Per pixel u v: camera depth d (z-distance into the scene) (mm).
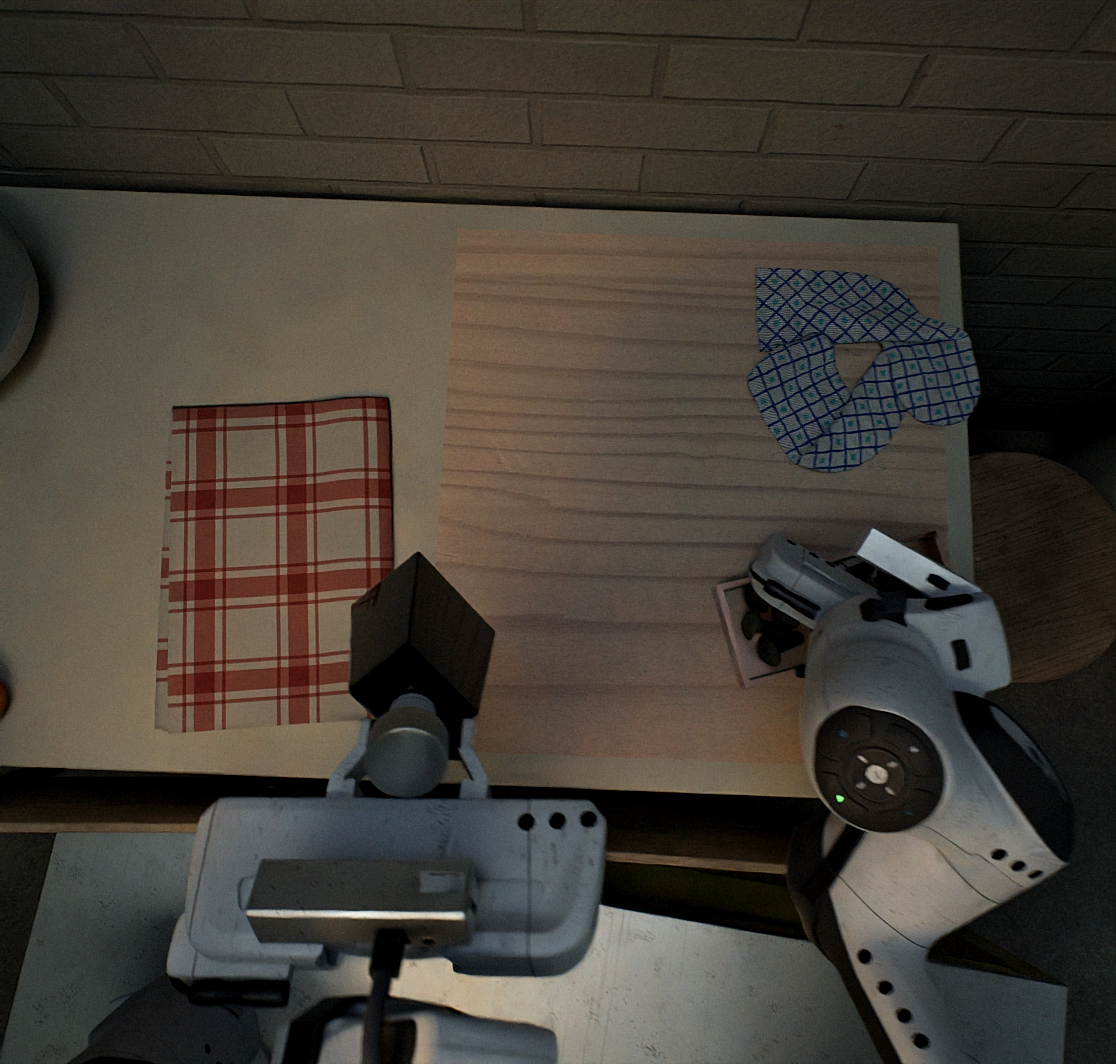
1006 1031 938
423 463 898
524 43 731
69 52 762
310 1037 353
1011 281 1100
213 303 928
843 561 876
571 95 792
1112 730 1579
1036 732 1578
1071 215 950
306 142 875
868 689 494
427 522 887
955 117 801
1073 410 1555
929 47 717
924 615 591
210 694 847
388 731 426
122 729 848
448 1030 325
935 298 932
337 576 862
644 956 949
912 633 578
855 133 829
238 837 429
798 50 726
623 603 872
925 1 671
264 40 739
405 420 906
